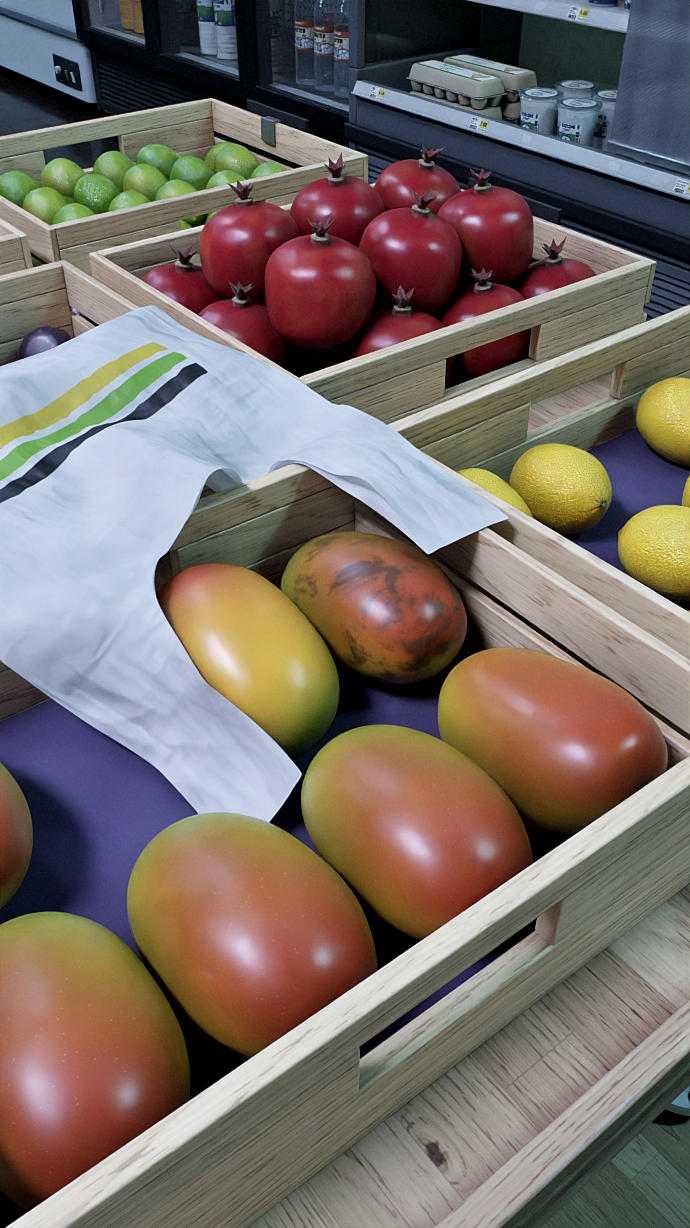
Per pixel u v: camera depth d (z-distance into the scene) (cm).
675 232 238.9
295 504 64.0
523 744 48.2
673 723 55.7
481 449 73.0
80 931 41.2
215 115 131.1
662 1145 100.2
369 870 44.5
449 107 278.9
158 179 113.5
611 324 89.5
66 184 114.8
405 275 82.6
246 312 82.9
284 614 55.0
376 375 75.4
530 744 47.9
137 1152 32.2
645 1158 99.3
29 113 464.6
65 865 50.8
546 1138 39.5
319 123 333.6
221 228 84.2
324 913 41.0
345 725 58.2
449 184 93.0
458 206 87.3
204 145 132.9
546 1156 39.0
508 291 86.2
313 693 53.3
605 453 80.8
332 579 58.1
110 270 88.2
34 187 112.9
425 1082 42.6
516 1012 45.0
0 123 452.0
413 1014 44.8
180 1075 37.8
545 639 57.9
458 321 85.1
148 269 93.5
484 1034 44.0
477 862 43.3
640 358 79.6
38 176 121.9
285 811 53.4
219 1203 36.3
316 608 58.3
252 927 40.0
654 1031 42.9
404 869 43.6
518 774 48.2
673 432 76.9
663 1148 100.0
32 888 49.8
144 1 384.5
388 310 83.8
